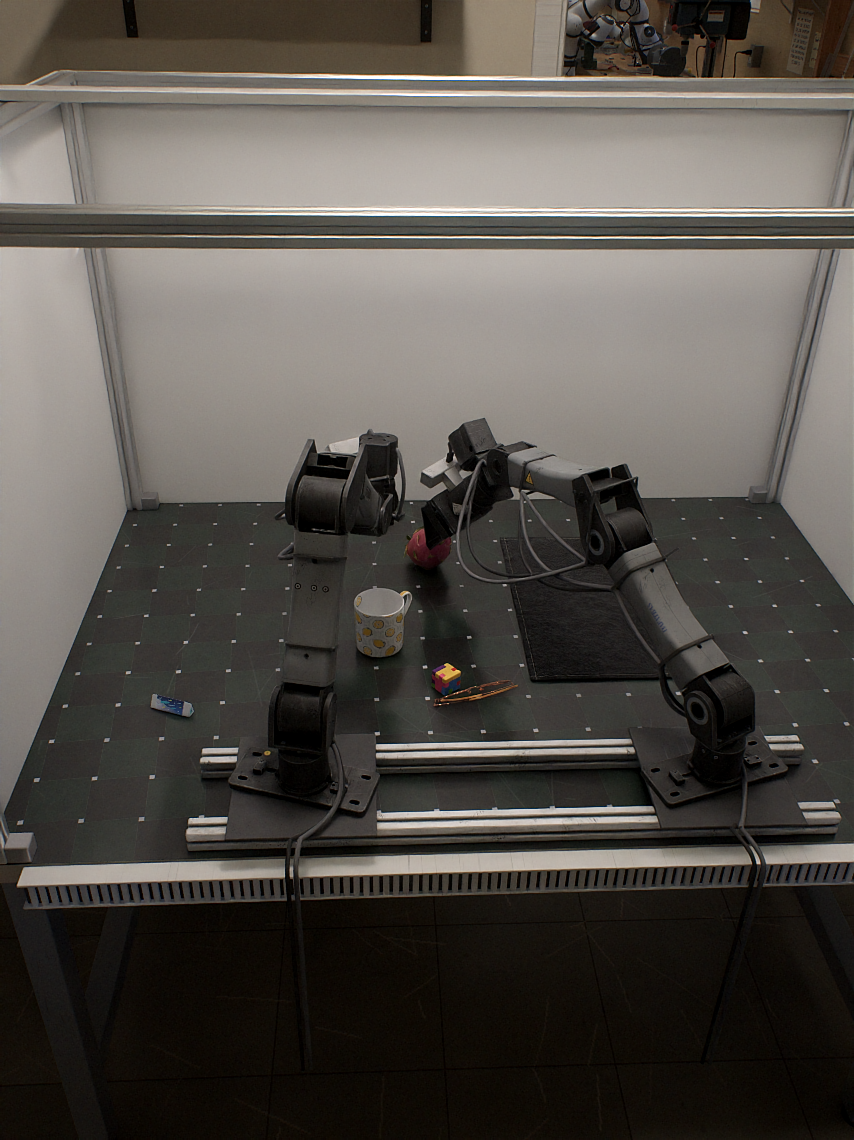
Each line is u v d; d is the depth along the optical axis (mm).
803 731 1495
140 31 2207
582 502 1385
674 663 1328
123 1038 1833
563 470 1446
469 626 1706
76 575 1672
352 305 1852
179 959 1973
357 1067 1792
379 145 1707
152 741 1454
